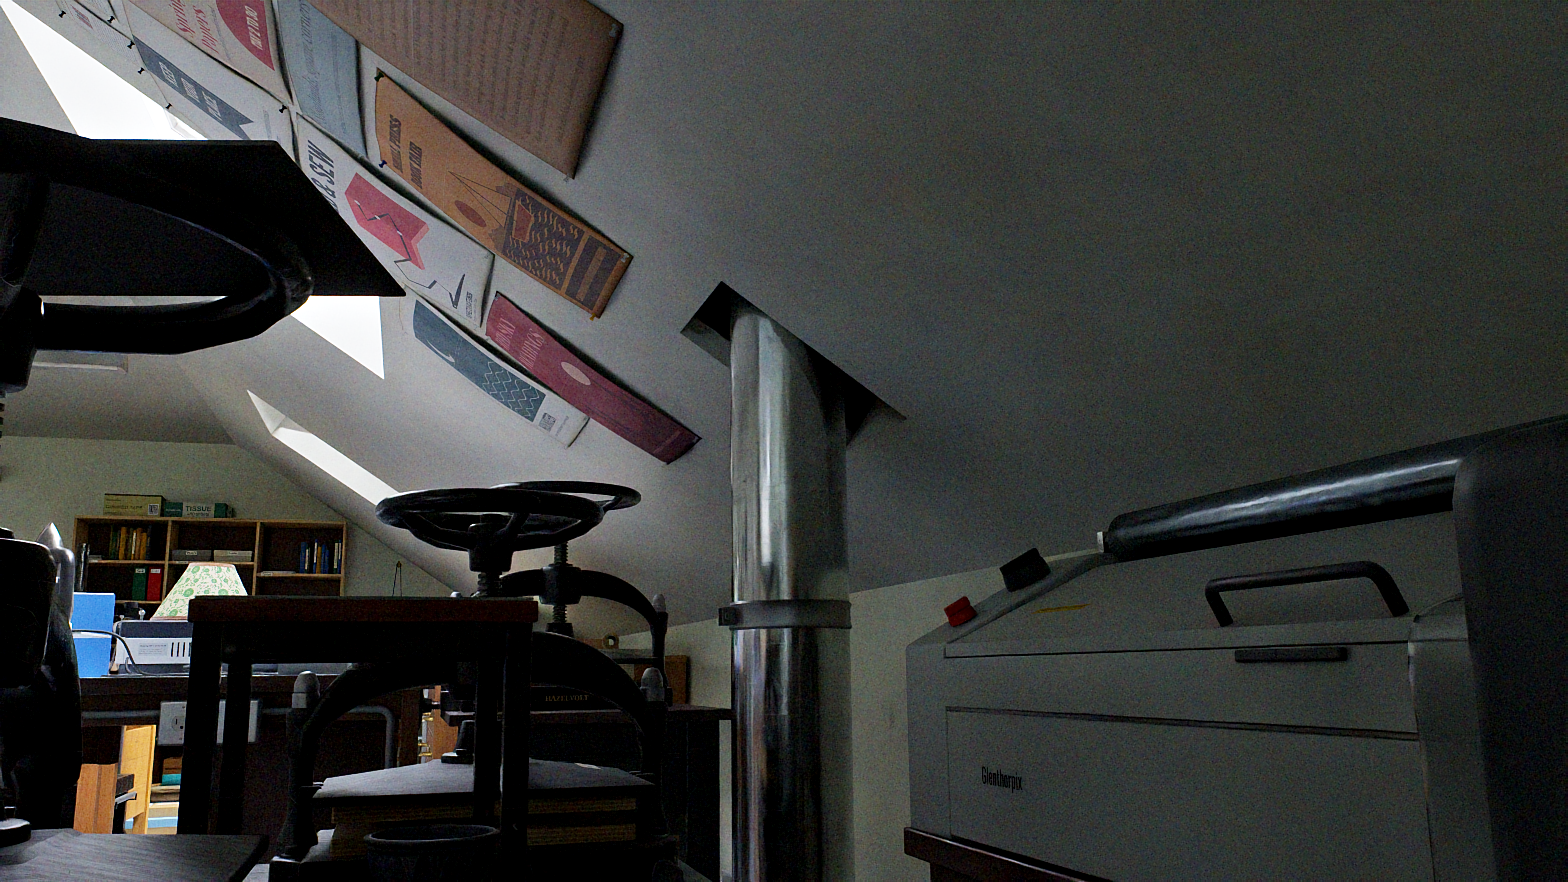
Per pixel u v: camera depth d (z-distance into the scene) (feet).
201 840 2.638
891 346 5.680
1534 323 3.376
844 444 6.496
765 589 6.154
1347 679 2.406
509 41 5.093
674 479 9.855
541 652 4.893
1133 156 3.698
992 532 6.960
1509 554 0.332
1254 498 3.690
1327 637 2.481
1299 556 3.182
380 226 8.274
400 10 5.362
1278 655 2.570
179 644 9.276
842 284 5.431
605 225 6.331
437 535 4.794
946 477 6.649
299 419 19.570
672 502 10.539
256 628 3.273
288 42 6.517
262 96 7.528
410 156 6.914
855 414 7.265
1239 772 2.721
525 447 11.955
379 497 24.134
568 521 5.253
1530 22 2.655
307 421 19.239
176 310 2.841
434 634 3.414
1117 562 4.500
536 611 3.502
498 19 4.990
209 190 2.127
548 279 7.400
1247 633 2.717
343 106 6.866
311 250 2.536
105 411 26.347
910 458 6.706
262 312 2.647
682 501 10.316
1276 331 4.025
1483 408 3.784
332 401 16.176
